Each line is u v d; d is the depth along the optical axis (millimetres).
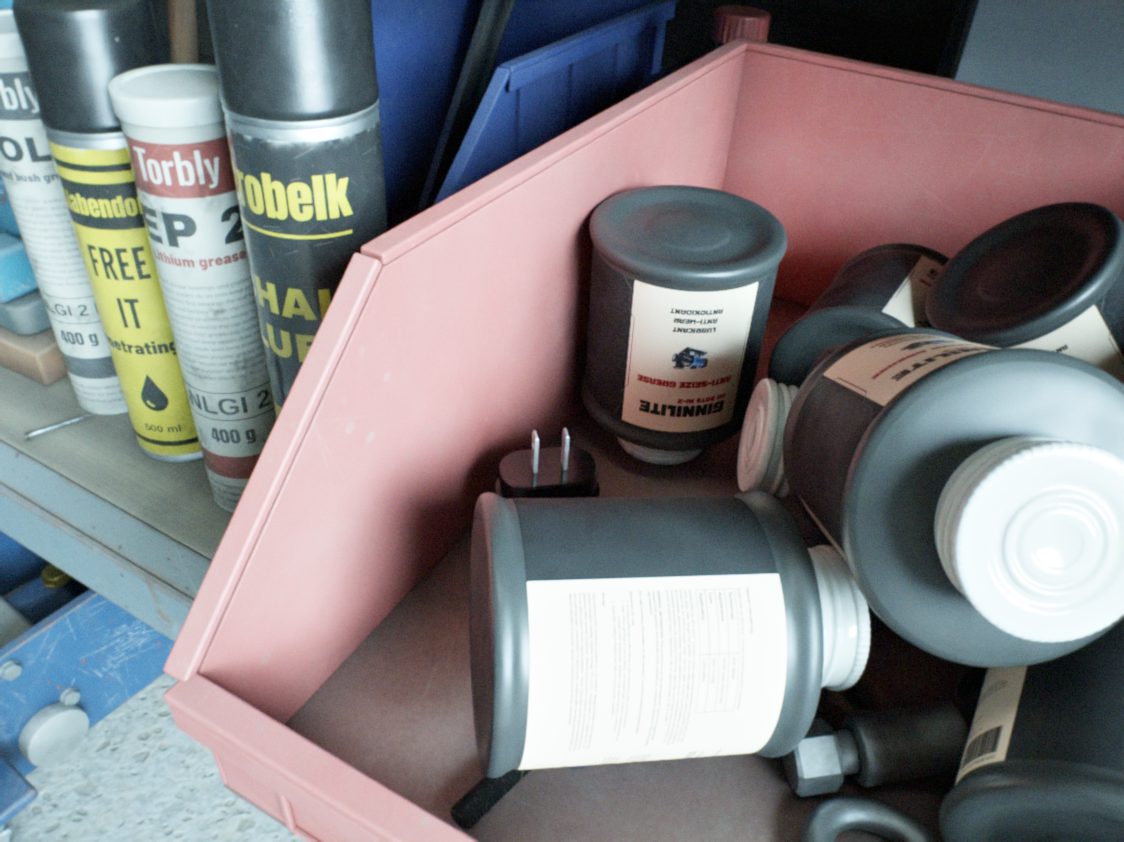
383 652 352
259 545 273
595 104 722
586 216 407
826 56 516
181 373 522
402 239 288
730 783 315
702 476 451
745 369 410
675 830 299
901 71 500
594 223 393
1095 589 209
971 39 609
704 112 504
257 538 272
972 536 208
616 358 406
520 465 365
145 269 477
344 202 364
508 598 244
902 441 229
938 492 229
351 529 318
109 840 579
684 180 513
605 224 393
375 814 234
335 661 340
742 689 256
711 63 488
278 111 334
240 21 317
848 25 848
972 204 515
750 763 322
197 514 522
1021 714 244
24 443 564
